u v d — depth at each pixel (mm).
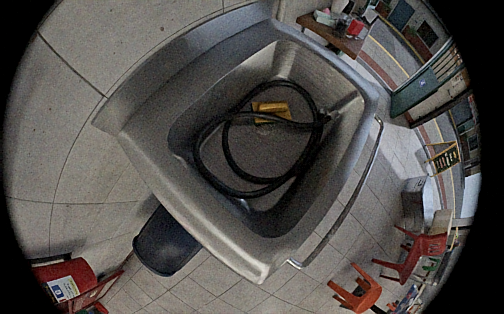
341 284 837
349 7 432
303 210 231
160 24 164
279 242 207
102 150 239
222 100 327
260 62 329
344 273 868
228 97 337
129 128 249
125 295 762
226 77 281
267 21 325
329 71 303
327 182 230
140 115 255
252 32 308
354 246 931
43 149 85
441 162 742
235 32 301
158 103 260
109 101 182
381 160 1104
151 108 258
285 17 394
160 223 486
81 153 184
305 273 900
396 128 1192
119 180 350
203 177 276
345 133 287
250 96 387
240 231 211
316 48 300
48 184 109
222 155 373
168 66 244
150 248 453
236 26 284
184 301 823
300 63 348
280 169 365
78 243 242
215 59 283
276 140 382
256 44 296
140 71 199
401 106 1021
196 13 195
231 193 279
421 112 921
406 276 395
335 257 919
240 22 280
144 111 257
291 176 334
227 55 286
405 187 1005
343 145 263
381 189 1039
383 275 753
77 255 239
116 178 333
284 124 366
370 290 458
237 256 202
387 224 951
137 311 710
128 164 351
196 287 872
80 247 256
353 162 234
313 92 393
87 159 207
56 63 52
